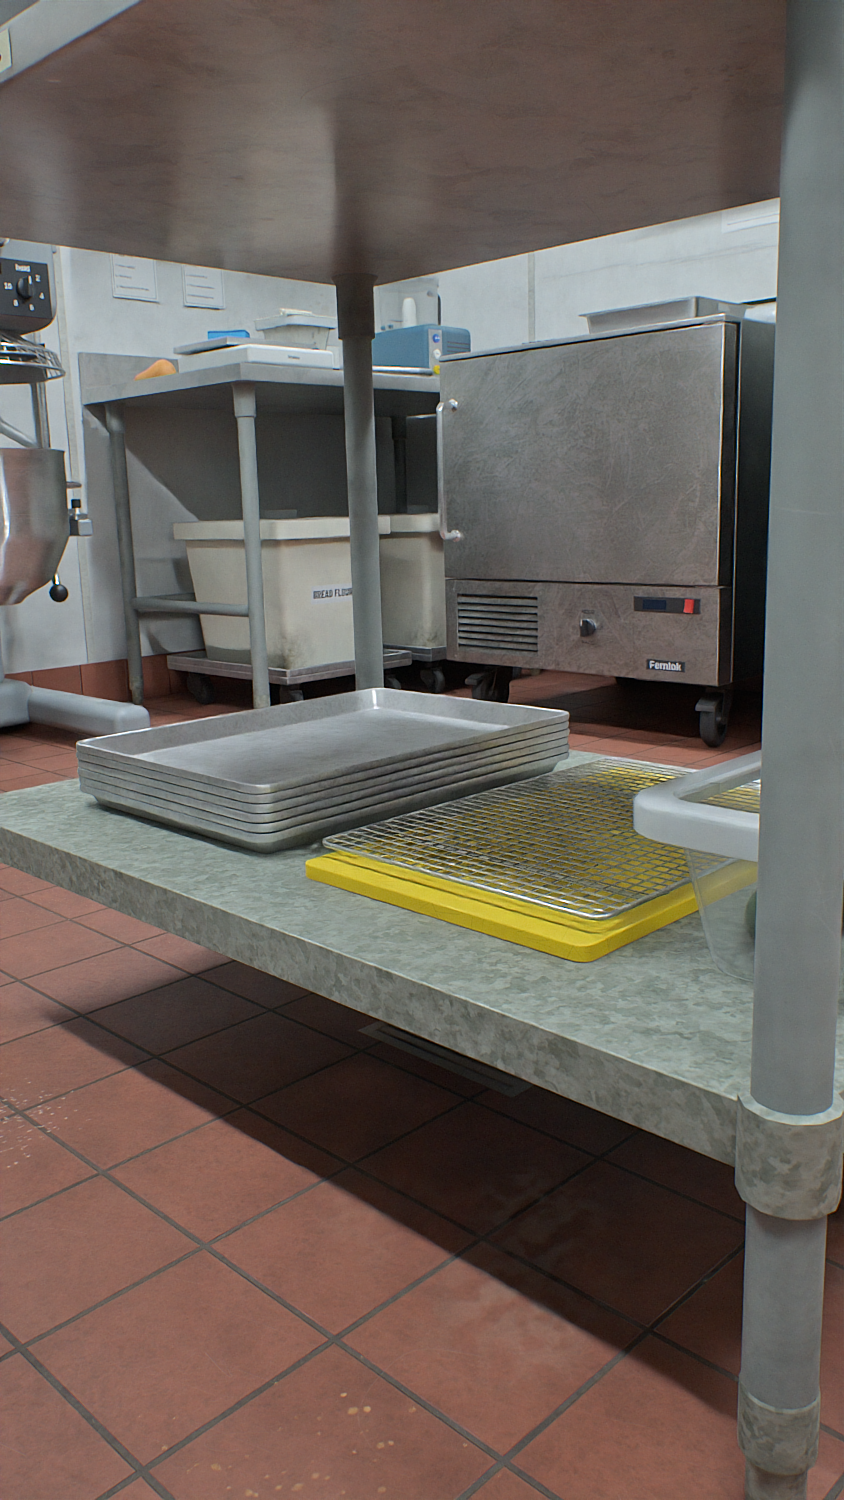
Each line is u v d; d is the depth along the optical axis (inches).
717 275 127.14
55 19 30.48
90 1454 27.77
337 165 41.56
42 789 52.56
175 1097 44.57
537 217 50.06
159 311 134.82
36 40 31.27
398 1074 45.86
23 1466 27.48
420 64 32.25
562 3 28.56
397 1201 37.50
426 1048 48.02
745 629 100.74
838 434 20.02
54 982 55.88
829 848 21.62
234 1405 29.16
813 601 20.64
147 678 139.58
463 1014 29.20
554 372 104.67
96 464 131.62
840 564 20.52
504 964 31.13
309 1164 39.76
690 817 27.77
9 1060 48.01
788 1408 24.07
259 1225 36.46
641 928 32.61
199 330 138.91
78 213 47.13
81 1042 49.45
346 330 61.84
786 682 21.16
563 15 29.27
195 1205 37.61
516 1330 31.50
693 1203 36.93
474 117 36.82
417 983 30.24
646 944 32.23
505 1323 31.79
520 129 38.15
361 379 62.47
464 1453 27.48
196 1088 45.22
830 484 20.20
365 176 43.06
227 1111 43.42
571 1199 37.33
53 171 41.27
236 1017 51.44
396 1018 31.08
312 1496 26.41
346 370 62.58
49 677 130.54
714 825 27.34
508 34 30.36
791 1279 23.45
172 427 137.97
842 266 19.46
